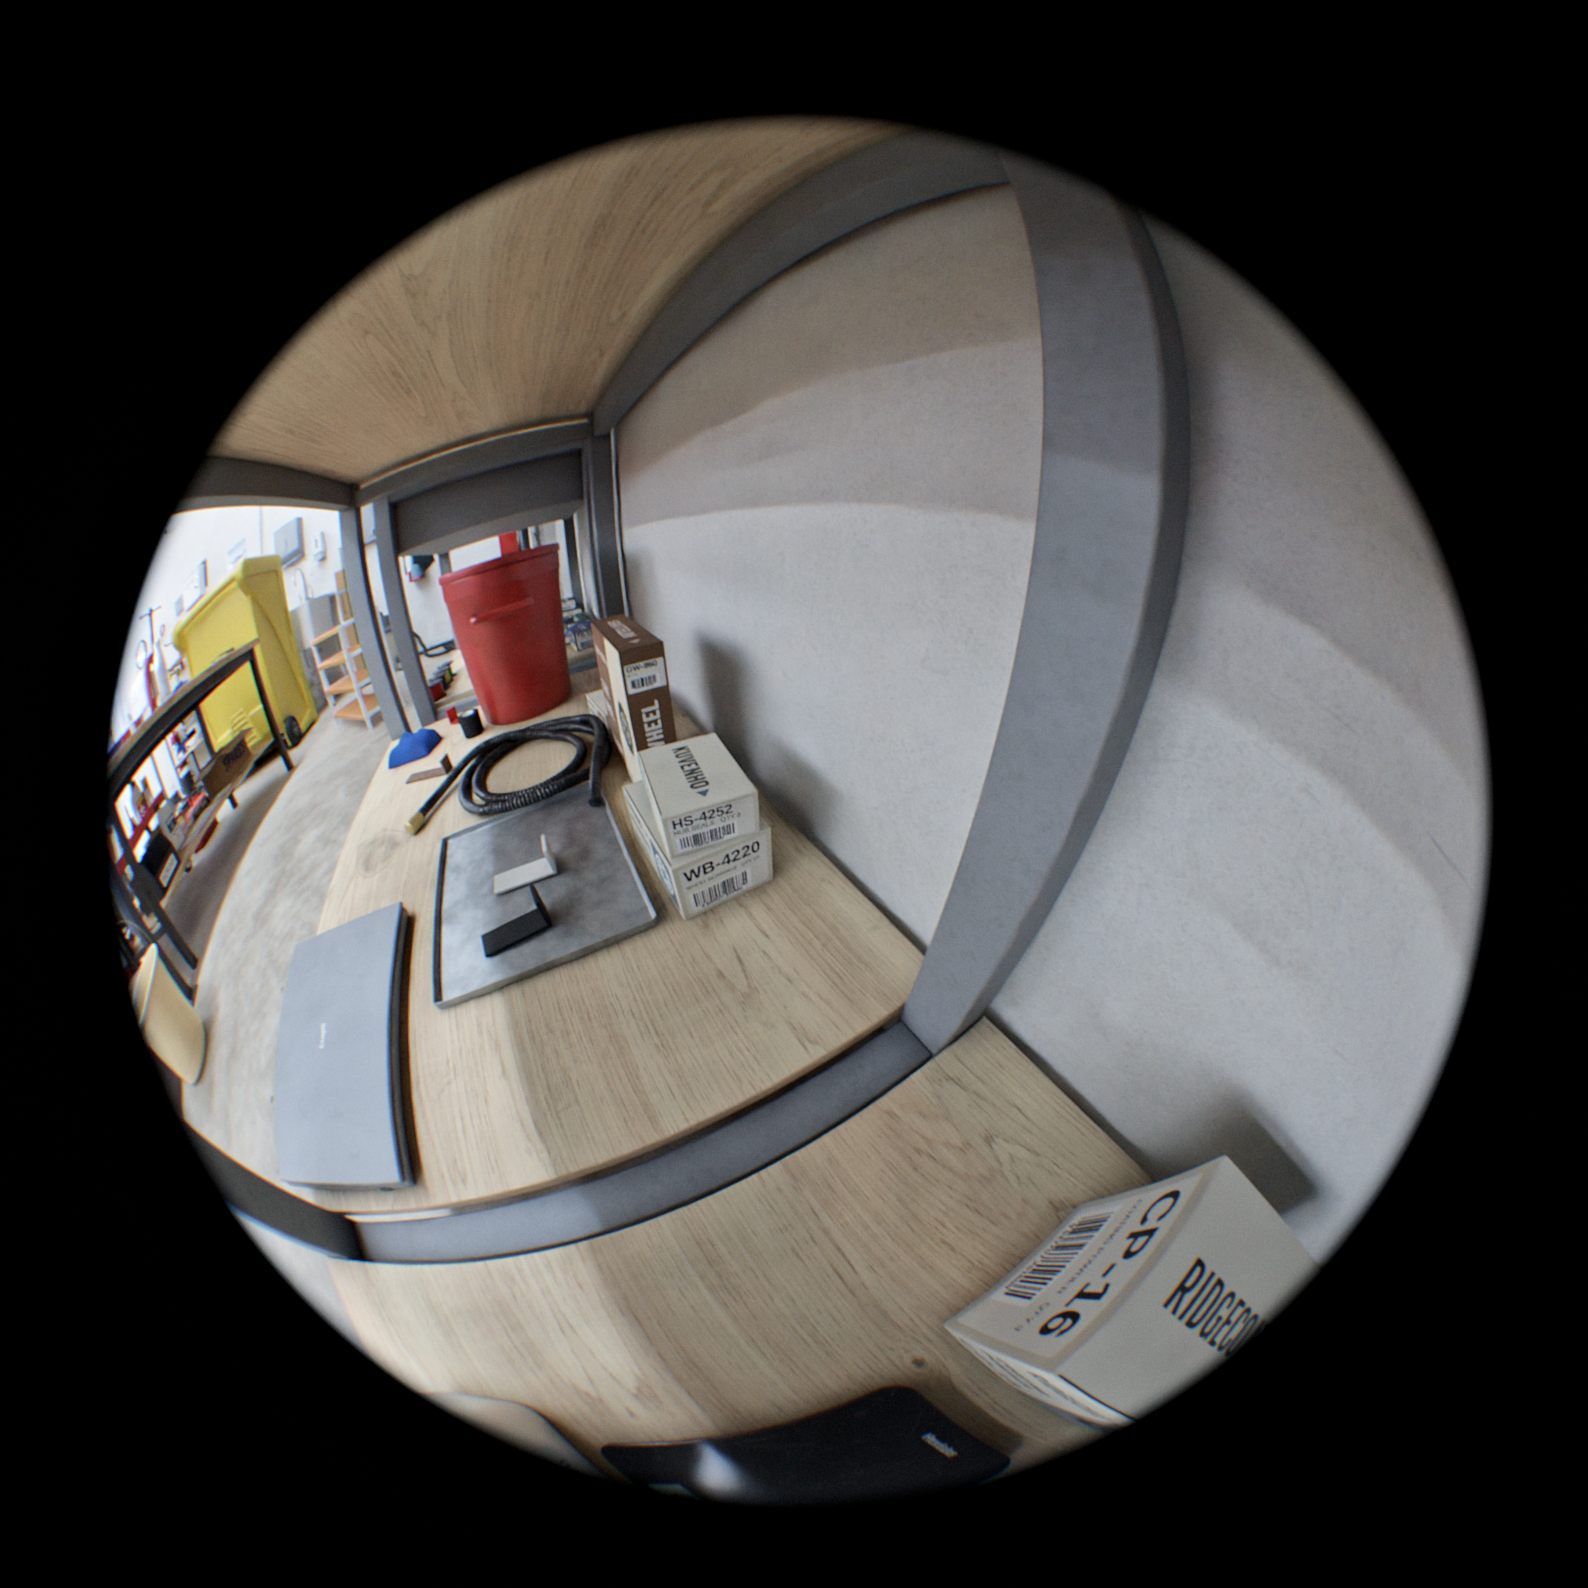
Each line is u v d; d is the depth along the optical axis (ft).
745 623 1.585
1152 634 0.382
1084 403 0.257
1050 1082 0.852
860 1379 0.291
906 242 0.304
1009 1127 0.776
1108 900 0.691
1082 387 0.244
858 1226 0.623
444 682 3.229
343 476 0.987
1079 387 0.247
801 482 1.008
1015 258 0.210
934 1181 0.695
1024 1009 0.968
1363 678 0.171
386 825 1.621
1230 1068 0.443
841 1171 0.732
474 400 1.115
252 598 2.236
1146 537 0.293
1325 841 0.282
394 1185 0.431
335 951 0.913
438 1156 0.584
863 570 0.968
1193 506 0.320
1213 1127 0.456
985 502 0.622
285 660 3.891
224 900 1.445
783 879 1.452
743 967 1.177
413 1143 0.581
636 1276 0.488
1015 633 0.699
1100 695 0.424
